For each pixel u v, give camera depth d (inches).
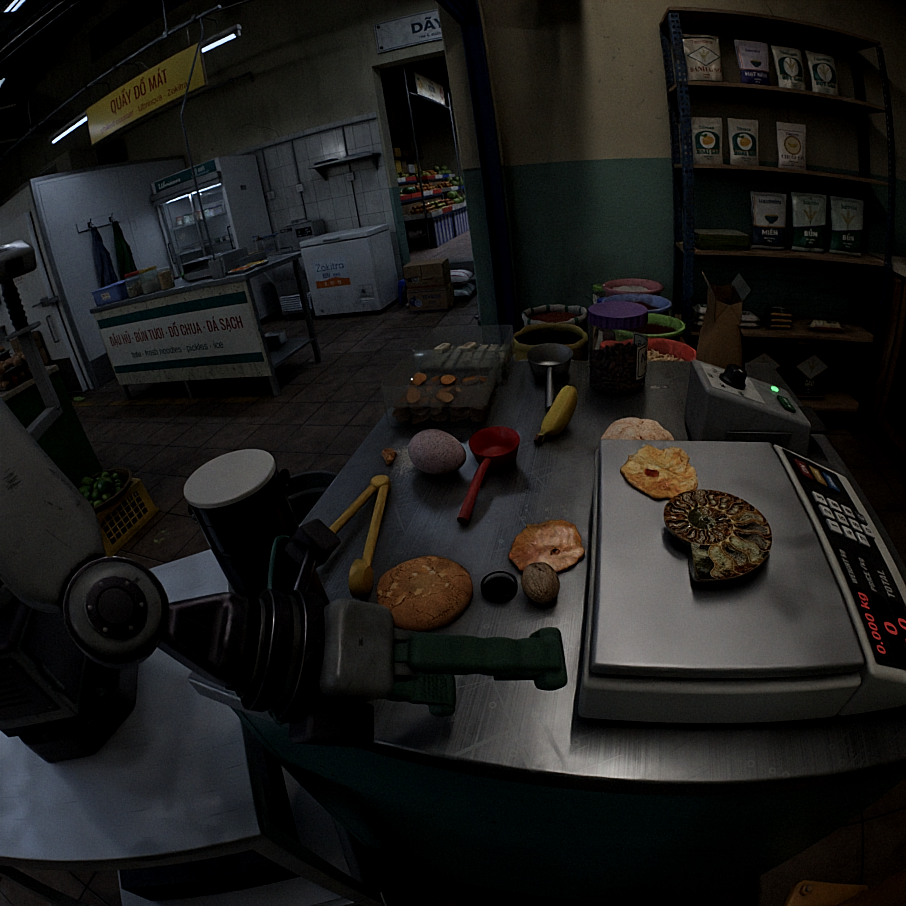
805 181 64.94
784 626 10.50
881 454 66.73
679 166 66.32
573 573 17.83
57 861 11.78
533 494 22.60
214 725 19.70
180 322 125.13
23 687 15.12
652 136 70.58
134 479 82.09
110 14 164.56
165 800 15.93
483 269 90.36
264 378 143.78
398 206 196.24
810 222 62.42
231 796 16.39
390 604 16.91
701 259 78.79
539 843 16.85
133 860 13.19
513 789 13.47
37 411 72.70
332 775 17.81
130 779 16.69
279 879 24.14
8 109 197.23
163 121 194.66
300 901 23.05
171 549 74.71
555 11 63.39
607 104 70.00
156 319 127.20
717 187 71.39
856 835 21.79
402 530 21.66
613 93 68.66
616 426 23.38
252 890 23.56
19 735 16.12
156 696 21.19
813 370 74.38
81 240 156.64
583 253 85.14
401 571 18.19
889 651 9.06
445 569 17.97
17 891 20.58
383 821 20.63
